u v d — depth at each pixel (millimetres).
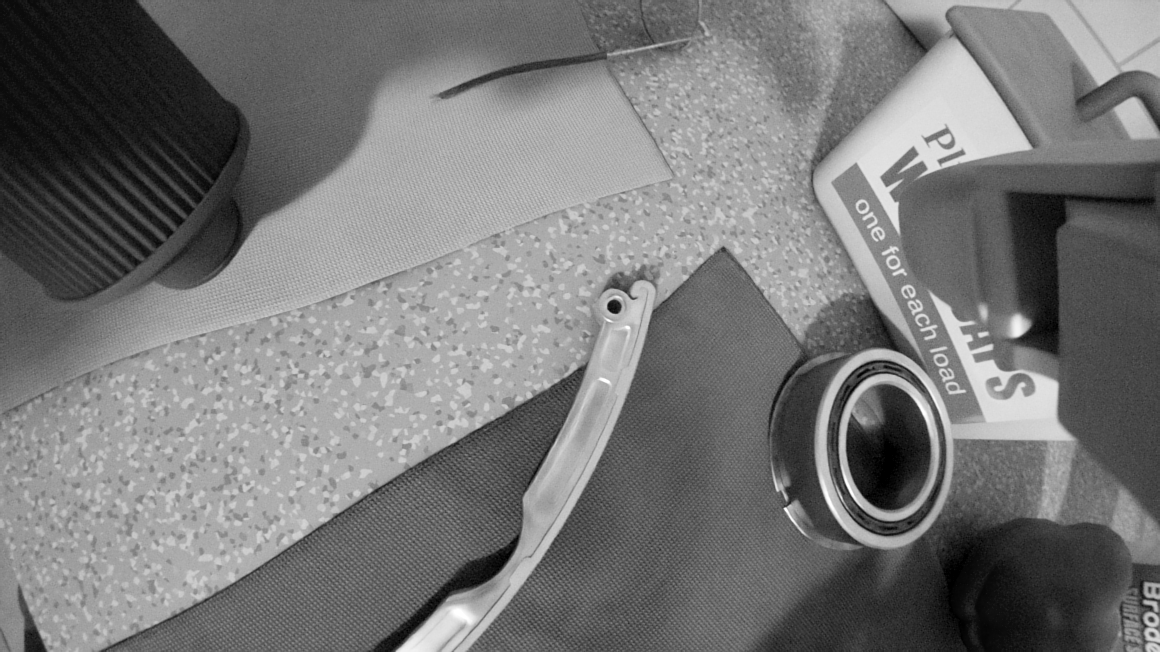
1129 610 145
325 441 148
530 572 140
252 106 171
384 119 182
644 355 178
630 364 166
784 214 212
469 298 171
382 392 156
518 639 142
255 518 135
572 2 220
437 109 188
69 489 120
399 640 135
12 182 70
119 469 127
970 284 51
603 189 193
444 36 199
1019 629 131
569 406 167
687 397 177
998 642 135
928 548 183
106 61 78
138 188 93
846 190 195
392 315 163
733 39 241
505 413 163
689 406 177
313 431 148
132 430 132
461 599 134
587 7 223
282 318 155
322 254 161
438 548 145
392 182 175
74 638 107
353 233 165
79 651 106
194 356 144
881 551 178
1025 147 115
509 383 166
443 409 159
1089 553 128
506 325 171
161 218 102
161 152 96
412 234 171
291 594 130
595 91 206
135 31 85
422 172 179
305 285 158
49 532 114
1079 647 114
